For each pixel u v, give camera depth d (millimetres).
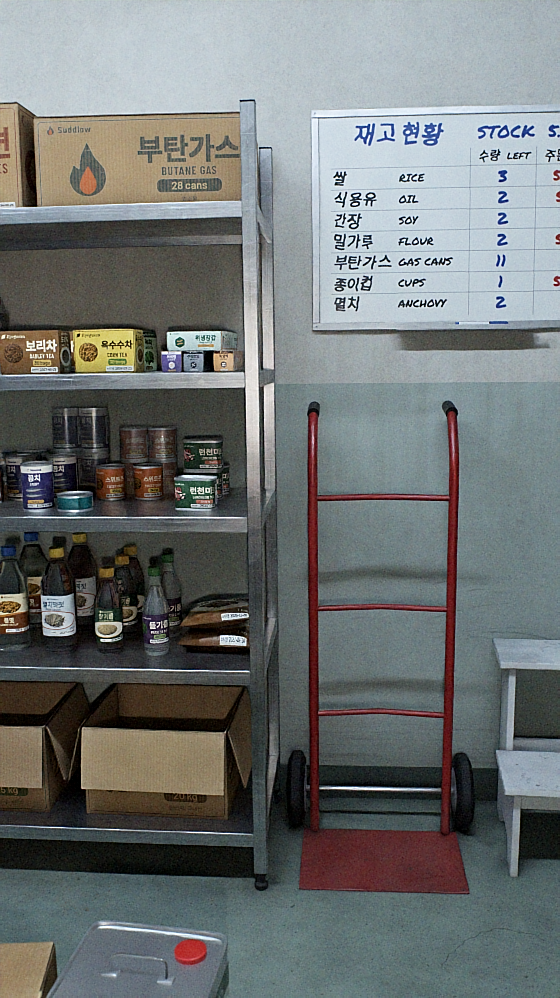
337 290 2281
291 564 2423
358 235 2254
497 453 2330
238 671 1993
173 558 2231
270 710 2444
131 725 2427
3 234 2168
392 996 1721
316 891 2074
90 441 2273
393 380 2319
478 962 1815
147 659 2076
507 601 2395
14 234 2172
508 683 2231
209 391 2360
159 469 2190
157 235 2237
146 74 2236
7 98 2272
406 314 2278
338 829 2335
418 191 2225
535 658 2220
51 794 2175
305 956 1844
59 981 1299
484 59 2170
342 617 2437
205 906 2020
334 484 2377
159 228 2117
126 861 2208
